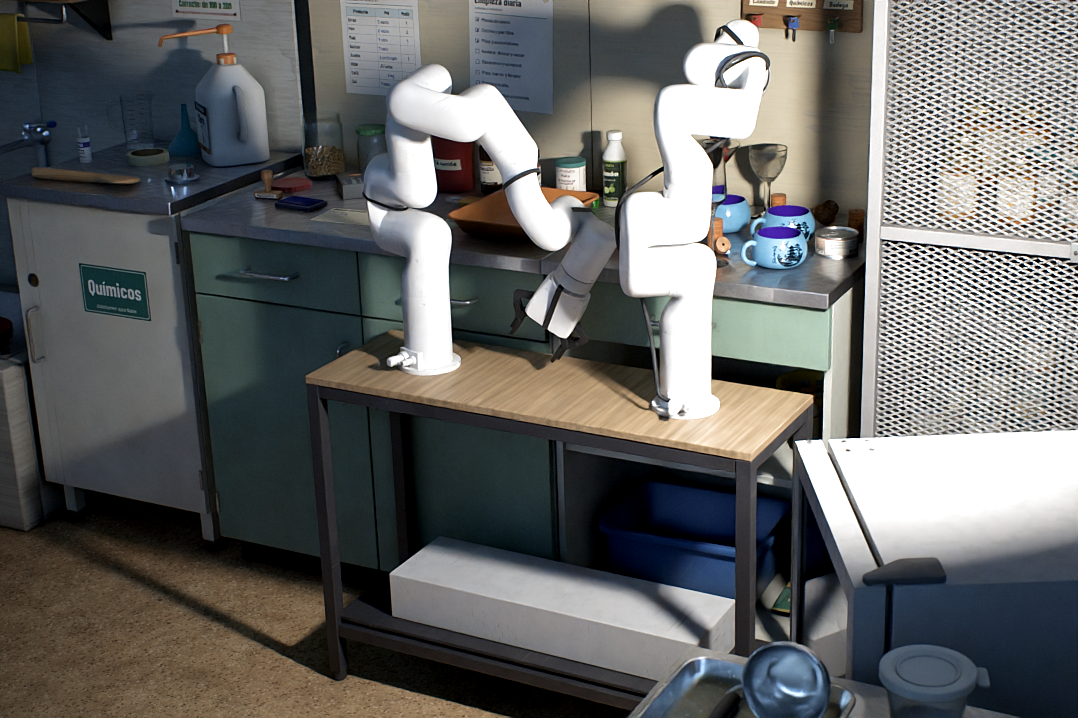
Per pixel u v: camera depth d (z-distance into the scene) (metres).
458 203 3.852
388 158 3.350
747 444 3.043
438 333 3.407
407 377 3.407
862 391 3.274
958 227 3.108
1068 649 2.199
